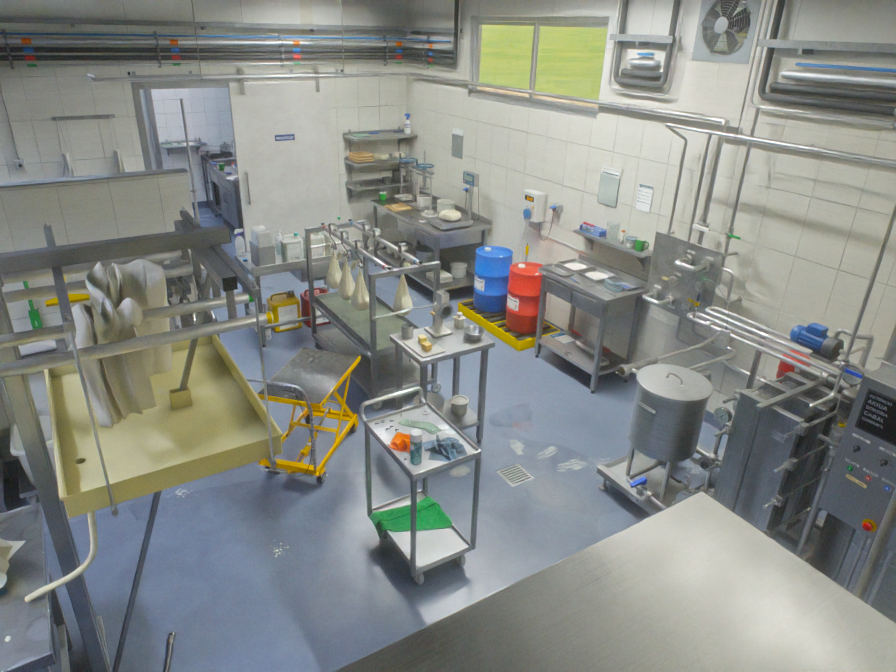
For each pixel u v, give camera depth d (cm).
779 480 324.1
